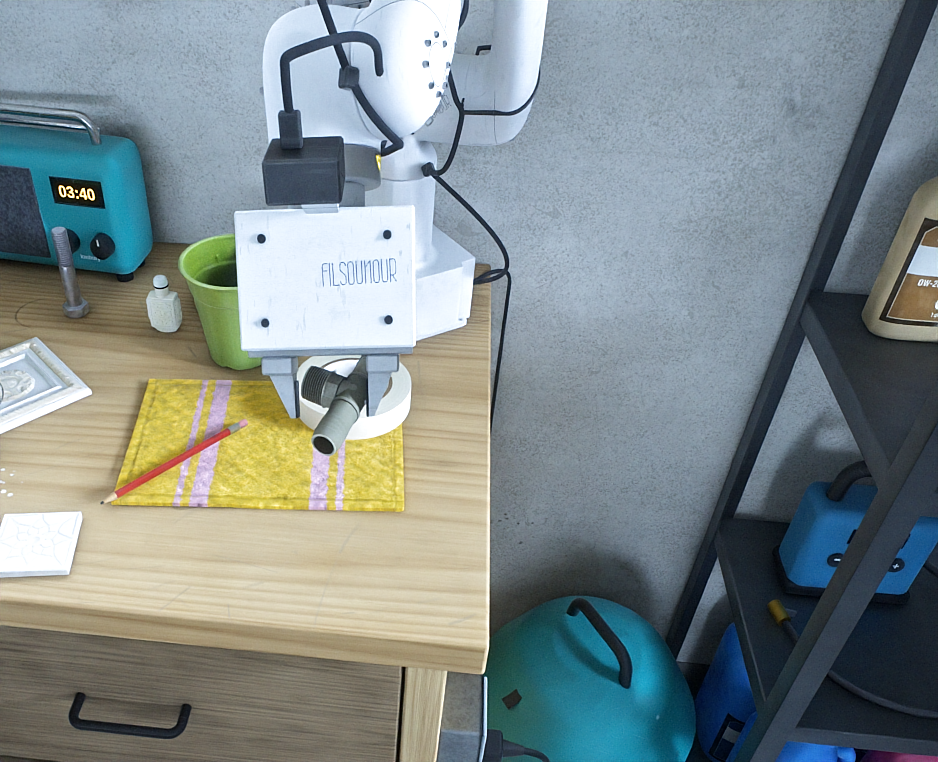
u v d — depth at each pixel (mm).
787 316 1151
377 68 527
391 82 534
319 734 870
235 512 815
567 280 1168
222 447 874
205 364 986
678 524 1424
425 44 536
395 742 865
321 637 723
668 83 996
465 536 796
